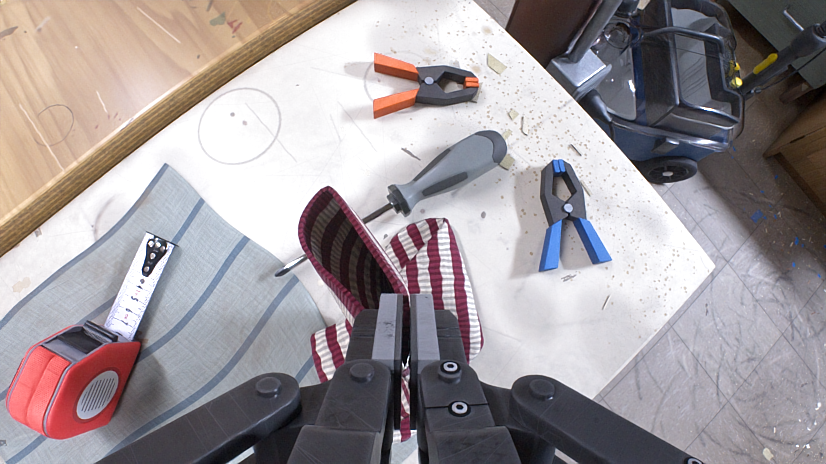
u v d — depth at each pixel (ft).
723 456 3.350
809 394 3.492
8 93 0.968
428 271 0.941
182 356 0.923
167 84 0.989
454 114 1.073
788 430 3.416
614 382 3.451
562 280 1.001
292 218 1.001
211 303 0.949
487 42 1.123
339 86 1.075
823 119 3.401
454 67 1.057
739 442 3.380
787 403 3.467
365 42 1.106
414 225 0.997
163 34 1.018
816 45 2.379
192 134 1.033
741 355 3.541
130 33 1.016
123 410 0.891
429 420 0.231
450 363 0.275
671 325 3.569
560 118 1.086
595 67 1.521
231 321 0.943
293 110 1.057
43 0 1.029
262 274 0.968
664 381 3.468
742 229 3.791
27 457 0.853
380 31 1.115
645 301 1.000
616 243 1.026
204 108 1.049
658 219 1.044
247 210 1.000
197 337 0.933
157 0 1.040
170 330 0.933
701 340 3.554
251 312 0.950
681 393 3.452
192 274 0.961
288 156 1.031
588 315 0.987
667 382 3.467
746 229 3.794
